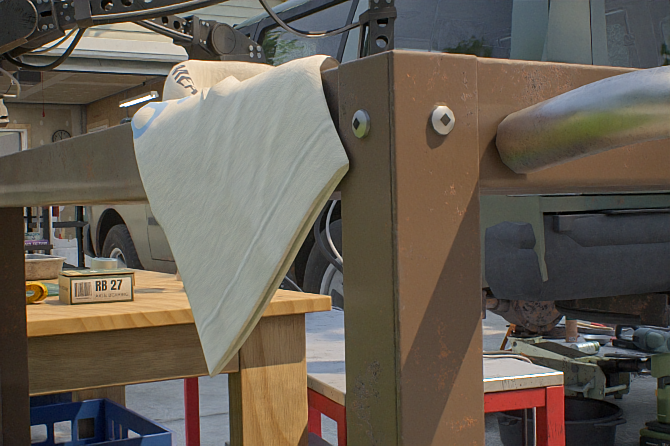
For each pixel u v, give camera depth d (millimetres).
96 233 6233
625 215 2847
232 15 9179
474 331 330
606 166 365
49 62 8564
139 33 8730
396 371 317
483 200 2850
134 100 12326
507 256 2775
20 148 15336
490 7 4656
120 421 1672
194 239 435
